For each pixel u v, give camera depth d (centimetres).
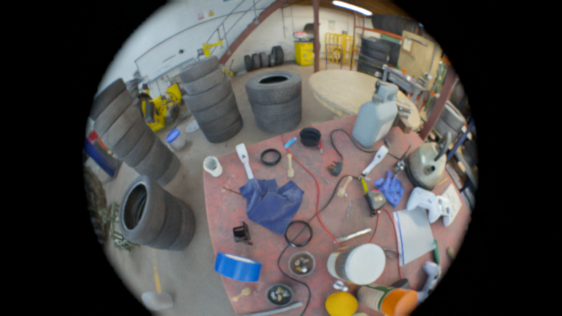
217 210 44.0
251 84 148.1
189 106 138.0
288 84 140.3
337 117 194.8
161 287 71.9
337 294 22.5
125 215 70.8
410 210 34.4
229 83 149.3
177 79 357.7
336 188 45.1
